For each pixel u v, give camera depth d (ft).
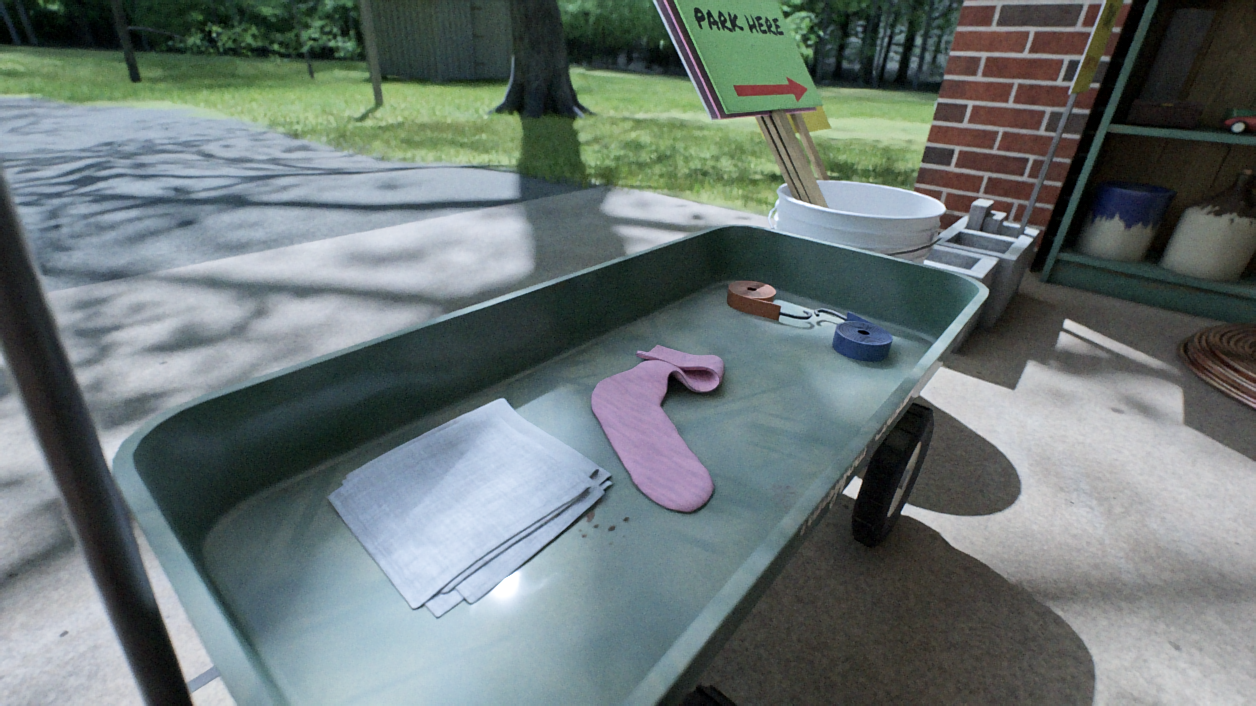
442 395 1.993
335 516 1.536
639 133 19.578
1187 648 2.166
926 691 1.974
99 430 3.127
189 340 4.109
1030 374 4.078
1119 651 2.143
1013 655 2.110
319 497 1.598
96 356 3.858
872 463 2.275
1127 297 5.515
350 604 1.299
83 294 4.789
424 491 1.575
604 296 2.530
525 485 1.610
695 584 1.387
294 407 1.622
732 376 2.302
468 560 1.382
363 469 1.647
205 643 0.872
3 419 3.189
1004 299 4.752
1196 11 4.986
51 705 1.830
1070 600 2.341
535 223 7.286
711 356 2.327
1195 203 5.252
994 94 5.876
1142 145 5.752
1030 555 2.550
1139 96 5.654
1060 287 5.765
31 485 2.726
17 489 2.699
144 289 4.929
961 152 6.229
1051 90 5.574
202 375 3.681
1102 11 3.869
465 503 1.537
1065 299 5.464
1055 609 2.299
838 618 2.219
